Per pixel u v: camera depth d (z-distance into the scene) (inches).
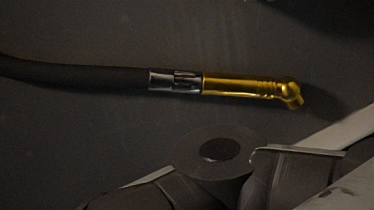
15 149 15.41
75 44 14.67
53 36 14.49
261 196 6.70
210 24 15.12
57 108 15.20
